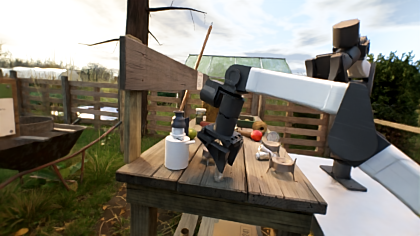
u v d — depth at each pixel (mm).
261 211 498
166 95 9396
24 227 1253
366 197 612
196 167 580
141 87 566
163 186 503
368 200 595
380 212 536
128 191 563
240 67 412
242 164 626
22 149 1238
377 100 2617
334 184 688
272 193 459
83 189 1727
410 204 263
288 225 490
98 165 2114
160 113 6072
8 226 1223
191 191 486
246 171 581
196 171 552
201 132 496
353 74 665
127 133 563
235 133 504
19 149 1218
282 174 569
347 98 284
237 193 465
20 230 1233
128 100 548
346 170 712
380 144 273
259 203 459
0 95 500
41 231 1240
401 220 506
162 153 681
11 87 523
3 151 1130
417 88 2510
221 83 471
